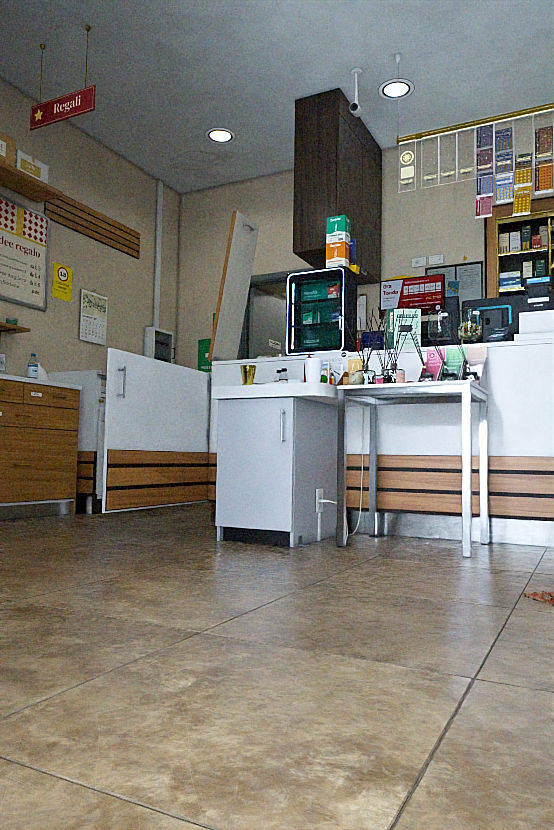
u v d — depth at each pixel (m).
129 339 5.575
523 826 0.691
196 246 6.165
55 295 4.811
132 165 5.651
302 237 4.498
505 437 3.086
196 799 0.734
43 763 0.814
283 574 2.169
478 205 3.761
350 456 3.437
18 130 4.525
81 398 4.404
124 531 3.337
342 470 2.887
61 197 4.862
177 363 6.173
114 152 5.439
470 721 0.968
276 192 5.786
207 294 6.064
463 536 2.618
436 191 5.090
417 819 0.701
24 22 3.830
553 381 3.003
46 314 4.730
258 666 1.207
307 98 4.558
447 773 0.806
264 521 2.894
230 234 3.921
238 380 3.819
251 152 5.413
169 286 6.118
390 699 1.051
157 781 0.774
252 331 5.943
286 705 1.018
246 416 2.977
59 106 3.923
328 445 3.237
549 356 3.019
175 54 4.111
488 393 3.092
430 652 1.313
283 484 2.862
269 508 2.886
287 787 0.764
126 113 4.829
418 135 3.972
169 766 0.811
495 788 0.770
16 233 4.486
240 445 2.981
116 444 3.076
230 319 4.042
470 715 0.991
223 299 3.935
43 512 4.100
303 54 4.090
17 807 0.712
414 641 1.391
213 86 4.459
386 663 1.240
